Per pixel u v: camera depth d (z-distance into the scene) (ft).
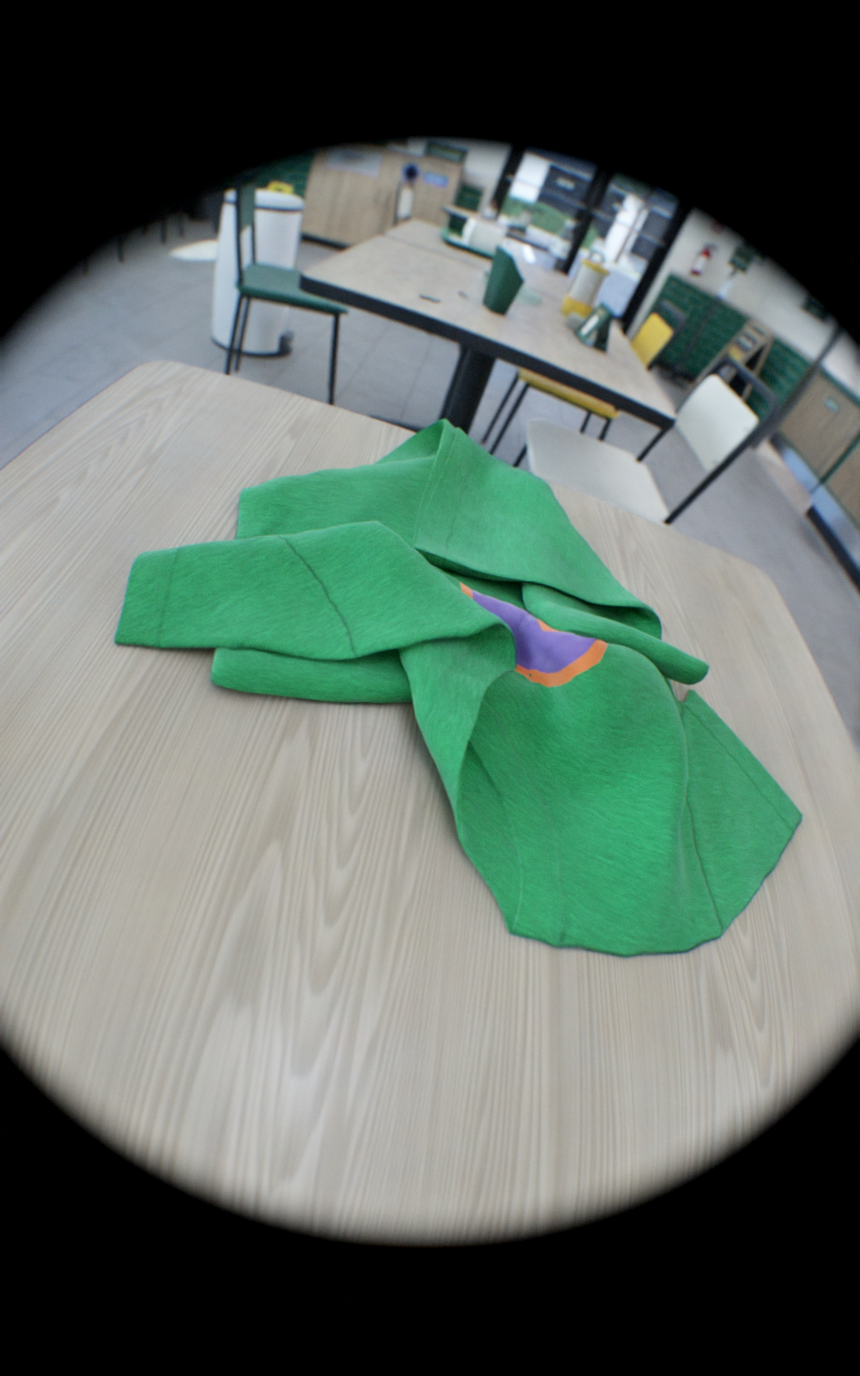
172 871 0.648
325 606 0.947
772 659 1.465
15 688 0.719
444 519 1.290
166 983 0.568
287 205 5.489
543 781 0.907
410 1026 0.623
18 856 0.590
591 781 0.923
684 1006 0.741
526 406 8.985
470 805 0.840
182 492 1.101
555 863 0.815
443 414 6.378
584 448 4.561
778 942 0.863
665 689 0.939
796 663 1.505
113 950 0.569
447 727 0.825
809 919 0.917
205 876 0.658
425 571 0.994
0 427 4.560
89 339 6.166
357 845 0.749
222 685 0.812
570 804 0.895
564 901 0.779
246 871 0.679
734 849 0.949
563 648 0.888
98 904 0.593
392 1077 0.580
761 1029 0.748
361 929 0.680
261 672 0.833
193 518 1.060
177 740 0.759
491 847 0.803
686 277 13.539
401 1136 0.542
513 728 0.931
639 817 0.864
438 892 0.743
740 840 0.968
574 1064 0.647
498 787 0.861
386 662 0.937
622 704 0.869
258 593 0.913
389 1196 0.495
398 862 0.752
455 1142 0.552
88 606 0.848
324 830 0.747
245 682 0.821
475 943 0.714
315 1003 0.607
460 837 0.780
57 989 0.521
